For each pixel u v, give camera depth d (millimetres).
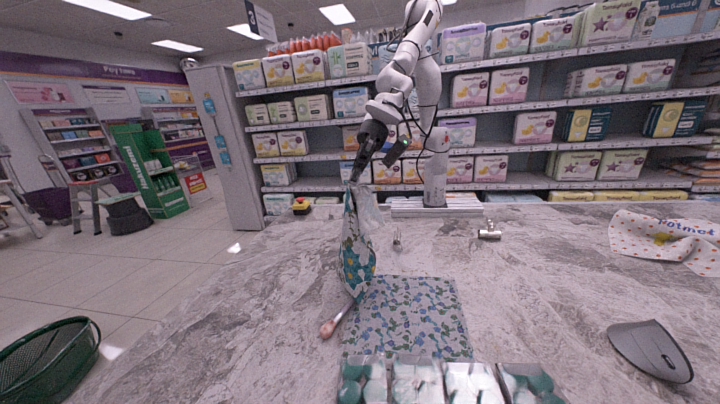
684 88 1657
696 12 1623
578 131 1720
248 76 2091
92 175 5469
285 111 2142
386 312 570
